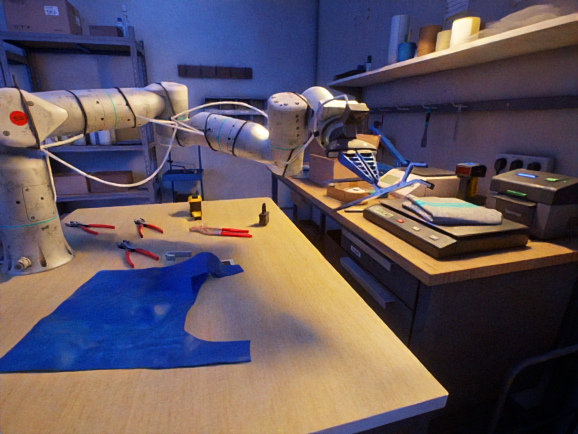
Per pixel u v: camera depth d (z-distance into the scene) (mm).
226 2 2745
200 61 2836
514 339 938
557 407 1067
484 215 809
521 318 914
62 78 2596
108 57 2638
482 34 1136
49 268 739
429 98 1625
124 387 416
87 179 2573
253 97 3058
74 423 363
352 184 1463
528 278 864
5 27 2392
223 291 659
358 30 2270
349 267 1052
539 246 798
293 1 2885
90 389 411
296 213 3452
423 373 442
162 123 824
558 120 1036
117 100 766
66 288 661
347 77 1894
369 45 2144
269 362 464
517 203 861
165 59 2757
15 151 682
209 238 955
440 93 1547
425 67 1413
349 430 375
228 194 3293
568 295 944
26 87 2549
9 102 588
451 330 843
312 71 3130
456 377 918
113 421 367
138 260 800
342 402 396
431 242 746
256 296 641
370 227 941
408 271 726
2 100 579
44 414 374
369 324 553
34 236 717
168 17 2664
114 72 2684
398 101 1883
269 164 868
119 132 2839
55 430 354
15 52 2458
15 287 662
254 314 581
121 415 375
